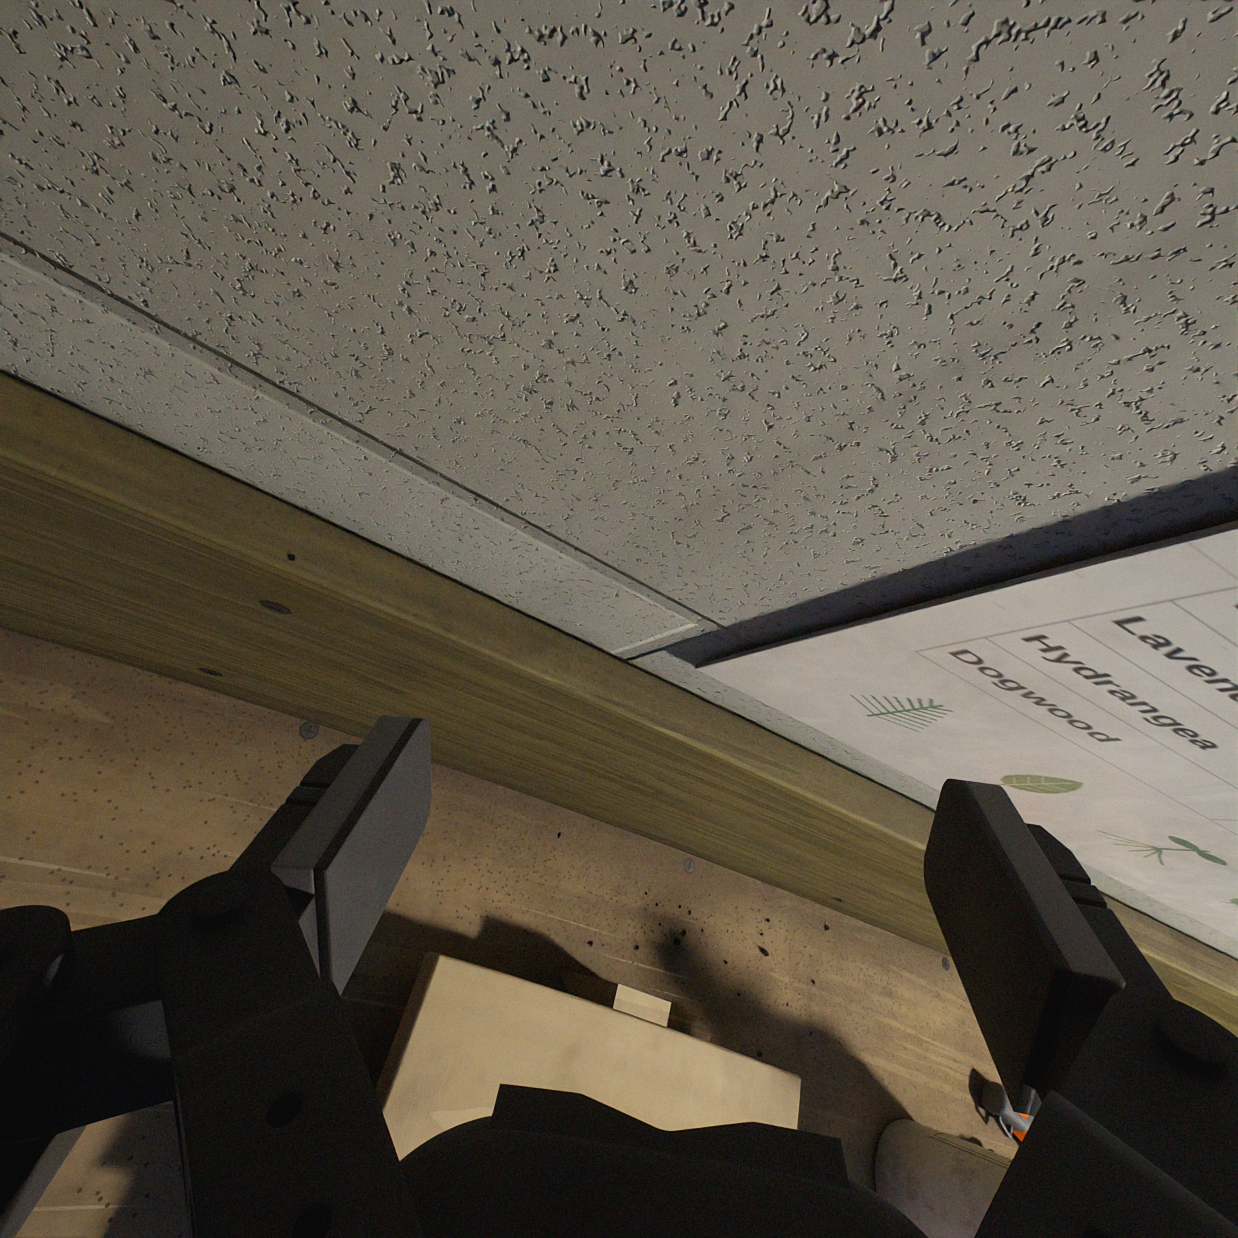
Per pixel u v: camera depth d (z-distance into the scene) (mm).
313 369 189
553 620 292
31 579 295
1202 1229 67
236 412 214
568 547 238
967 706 265
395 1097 355
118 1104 92
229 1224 61
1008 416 154
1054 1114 73
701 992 520
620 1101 411
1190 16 100
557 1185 70
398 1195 63
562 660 282
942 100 109
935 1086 615
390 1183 63
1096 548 184
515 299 154
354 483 233
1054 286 129
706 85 113
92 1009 87
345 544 248
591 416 179
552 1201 69
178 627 313
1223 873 356
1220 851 333
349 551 248
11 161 158
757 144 118
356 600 247
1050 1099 74
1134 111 108
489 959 448
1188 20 100
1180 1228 67
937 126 112
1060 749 279
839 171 119
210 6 123
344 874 105
